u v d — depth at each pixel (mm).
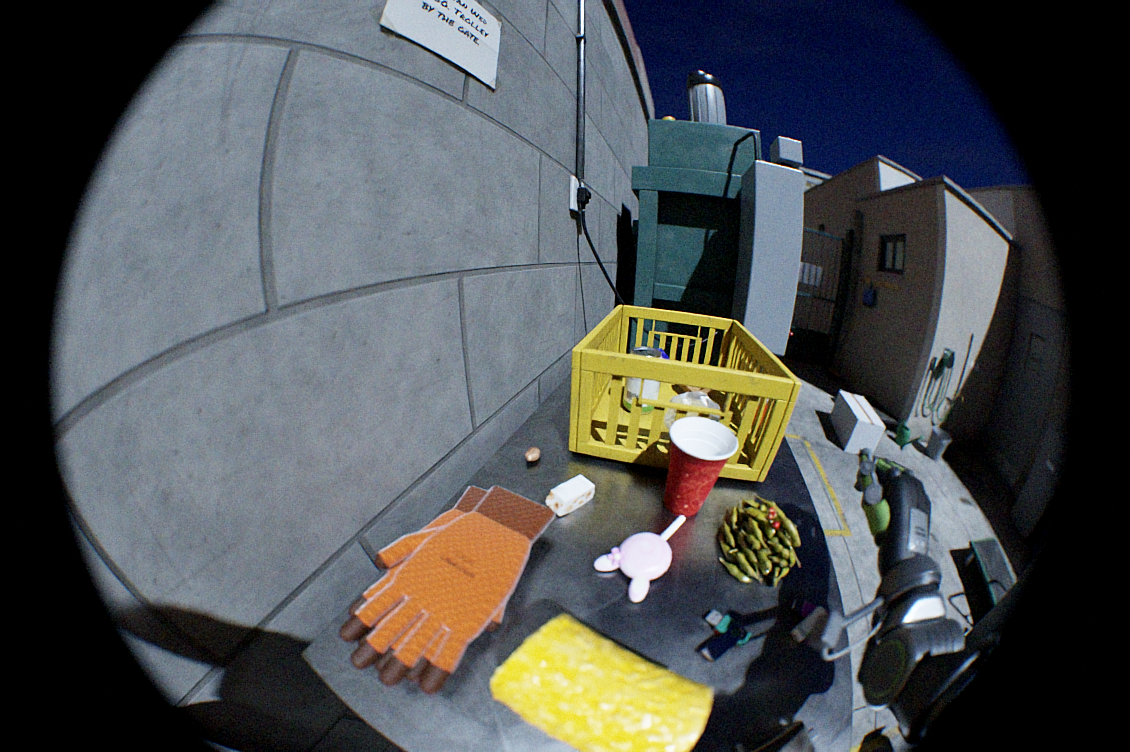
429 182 248
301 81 79
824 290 4109
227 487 105
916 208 1115
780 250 641
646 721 78
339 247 180
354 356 218
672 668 153
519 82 317
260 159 88
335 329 195
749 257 708
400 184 216
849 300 2728
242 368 121
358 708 88
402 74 155
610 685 103
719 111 765
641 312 699
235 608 79
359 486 232
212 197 67
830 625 88
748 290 724
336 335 197
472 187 311
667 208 978
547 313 602
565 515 332
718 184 818
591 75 569
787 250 632
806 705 72
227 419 110
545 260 549
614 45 713
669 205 970
